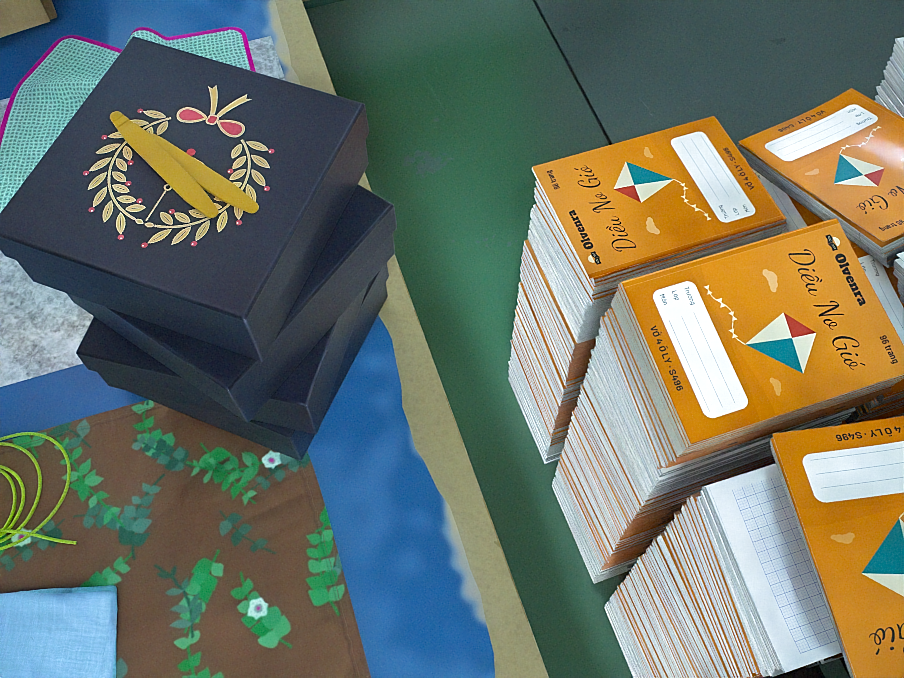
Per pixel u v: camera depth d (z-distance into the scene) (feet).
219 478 2.702
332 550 2.600
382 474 2.710
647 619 3.787
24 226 2.023
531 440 5.416
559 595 4.987
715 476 3.369
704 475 3.303
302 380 2.347
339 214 2.297
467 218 6.179
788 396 2.762
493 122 6.578
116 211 2.042
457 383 5.594
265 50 3.522
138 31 3.463
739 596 2.727
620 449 3.415
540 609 4.952
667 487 3.261
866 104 3.607
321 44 6.946
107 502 2.669
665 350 2.797
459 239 6.098
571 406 4.221
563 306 3.648
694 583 3.088
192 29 3.579
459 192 6.283
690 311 2.846
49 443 2.756
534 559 5.081
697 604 3.131
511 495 5.256
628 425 3.241
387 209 2.324
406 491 2.685
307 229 2.090
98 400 2.826
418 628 2.500
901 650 2.162
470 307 5.849
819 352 2.819
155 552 2.598
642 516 3.550
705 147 3.492
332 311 2.372
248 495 2.677
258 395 2.254
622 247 3.253
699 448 2.833
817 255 2.936
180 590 2.548
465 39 6.968
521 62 6.854
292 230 2.018
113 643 2.463
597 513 4.051
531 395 4.656
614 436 3.439
